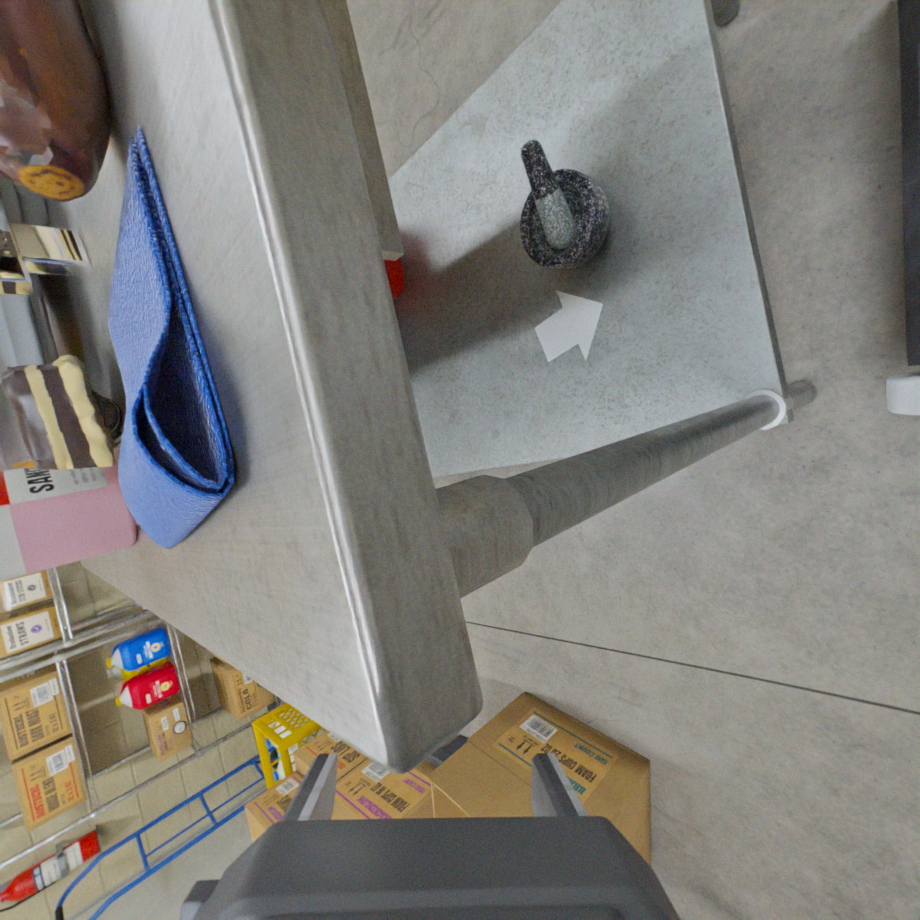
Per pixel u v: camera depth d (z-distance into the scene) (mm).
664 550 1019
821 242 738
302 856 112
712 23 597
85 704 2503
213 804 2827
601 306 750
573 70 714
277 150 135
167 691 2419
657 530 1023
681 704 1054
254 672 221
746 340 614
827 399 768
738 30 768
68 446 313
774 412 575
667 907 113
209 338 182
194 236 174
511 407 925
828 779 870
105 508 378
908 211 540
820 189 728
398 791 1516
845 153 702
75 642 2159
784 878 961
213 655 2925
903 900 821
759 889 1003
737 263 605
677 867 1140
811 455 797
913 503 716
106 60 211
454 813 1228
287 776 1831
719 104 589
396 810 1435
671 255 661
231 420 181
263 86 134
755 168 782
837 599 808
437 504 158
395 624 140
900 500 726
